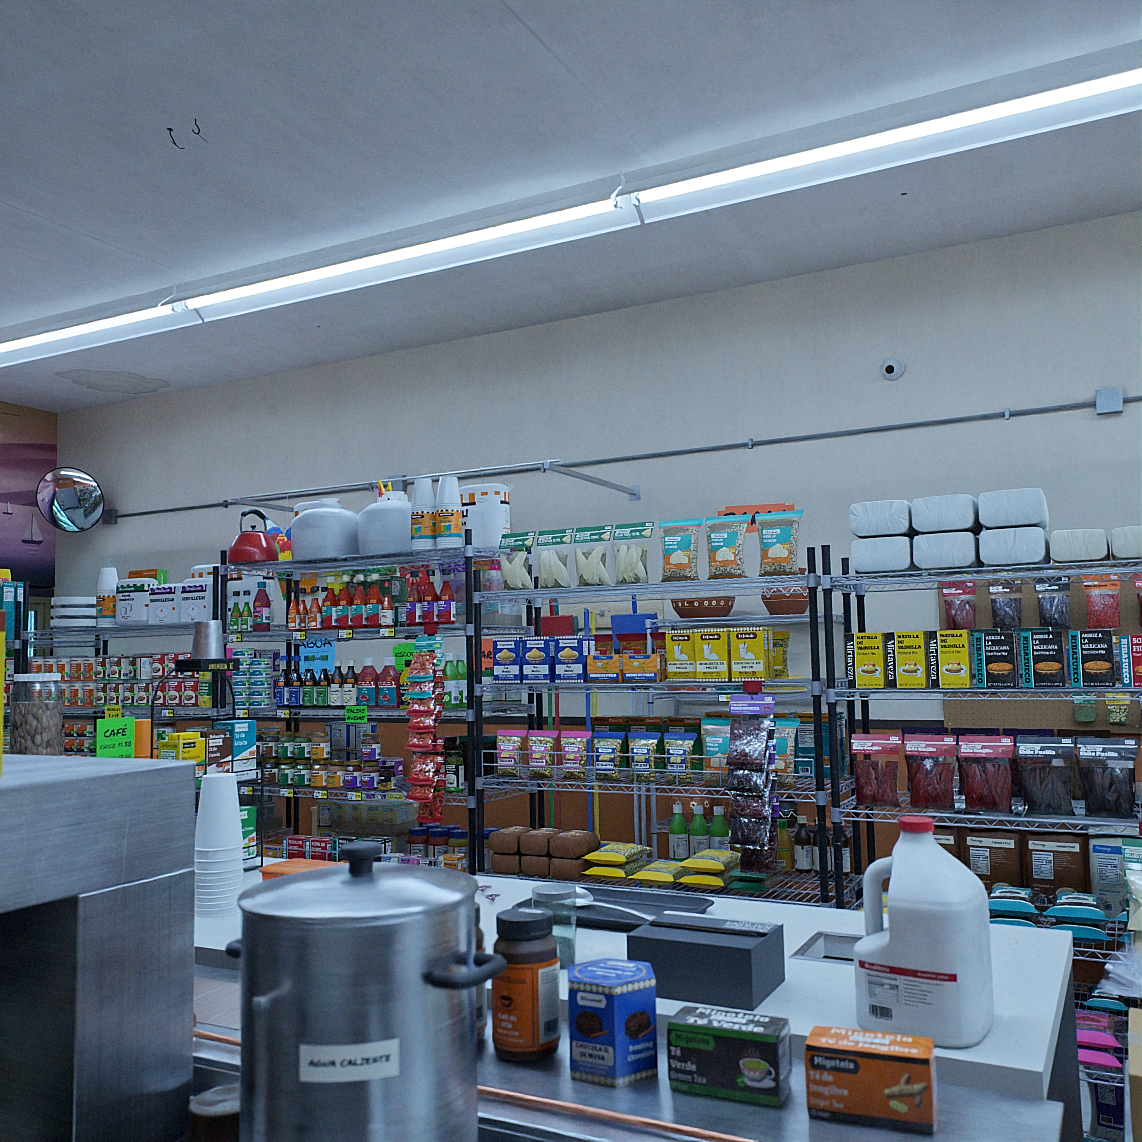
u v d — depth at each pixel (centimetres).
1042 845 310.0
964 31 325.2
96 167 401.5
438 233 447.7
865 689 317.3
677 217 456.7
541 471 589.2
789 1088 120.6
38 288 527.8
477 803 365.5
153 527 732.6
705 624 538.9
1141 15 319.8
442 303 560.3
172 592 447.6
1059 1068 139.3
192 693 439.0
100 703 463.3
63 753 475.3
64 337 569.7
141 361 656.7
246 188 421.0
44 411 776.8
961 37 328.3
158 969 130.2
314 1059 92.8
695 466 549.6
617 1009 123.9
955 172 420.3
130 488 745.5
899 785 493.4
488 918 192.0
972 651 327.3
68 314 561.4
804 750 346.1
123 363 660.4
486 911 197.3
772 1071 117.1
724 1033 119.6
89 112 361.9
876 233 479.3
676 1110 116.4
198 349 633.9
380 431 646.3
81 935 121.2
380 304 560.0
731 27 319.9
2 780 118.1
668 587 336.8
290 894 98.7
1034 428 475.5
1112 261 465.1
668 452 554.6
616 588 363.7
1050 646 285.1
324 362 666.2
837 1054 113.4
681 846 370.2
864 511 306.5
